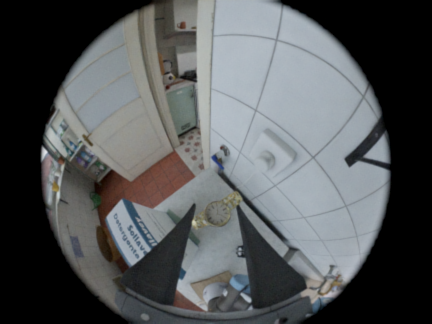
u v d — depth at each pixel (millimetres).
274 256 56
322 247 165
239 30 68
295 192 212
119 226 125
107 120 541
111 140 700
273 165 198
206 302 154
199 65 196
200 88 263
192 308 450
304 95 92
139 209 194
